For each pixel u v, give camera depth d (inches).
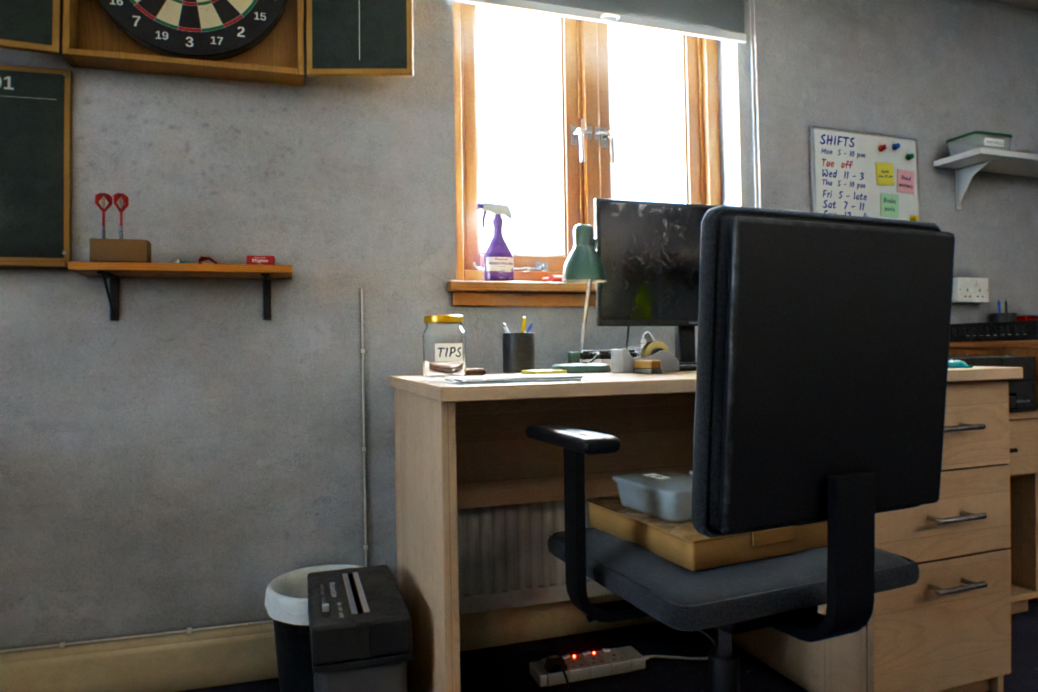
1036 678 62.98
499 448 67.48
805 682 62.57
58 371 61.93
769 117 86.01
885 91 91.90
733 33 83.40
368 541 70.16
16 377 60.89
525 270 81.29
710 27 82.80
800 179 87.29
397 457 64.34
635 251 67.40
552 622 75.59
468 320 73.75
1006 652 59.72
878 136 90.67
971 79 96.90
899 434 38.48
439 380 52.92
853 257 36.26
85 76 62.93
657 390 48.27
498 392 44.74
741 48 84.93
